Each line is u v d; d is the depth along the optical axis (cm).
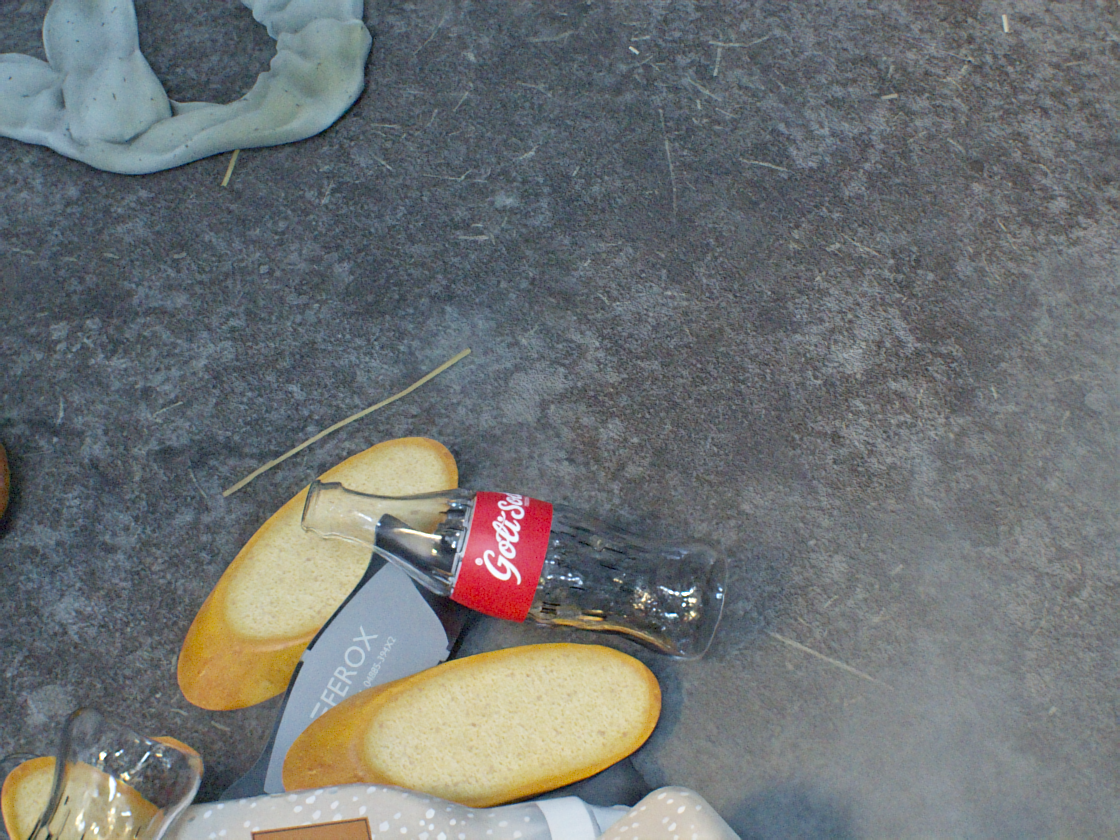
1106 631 68.7
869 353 76.7
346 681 64.7
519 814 59.0
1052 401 75.2
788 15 89.2
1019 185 82.4
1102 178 82.8
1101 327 77.5
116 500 72.5
